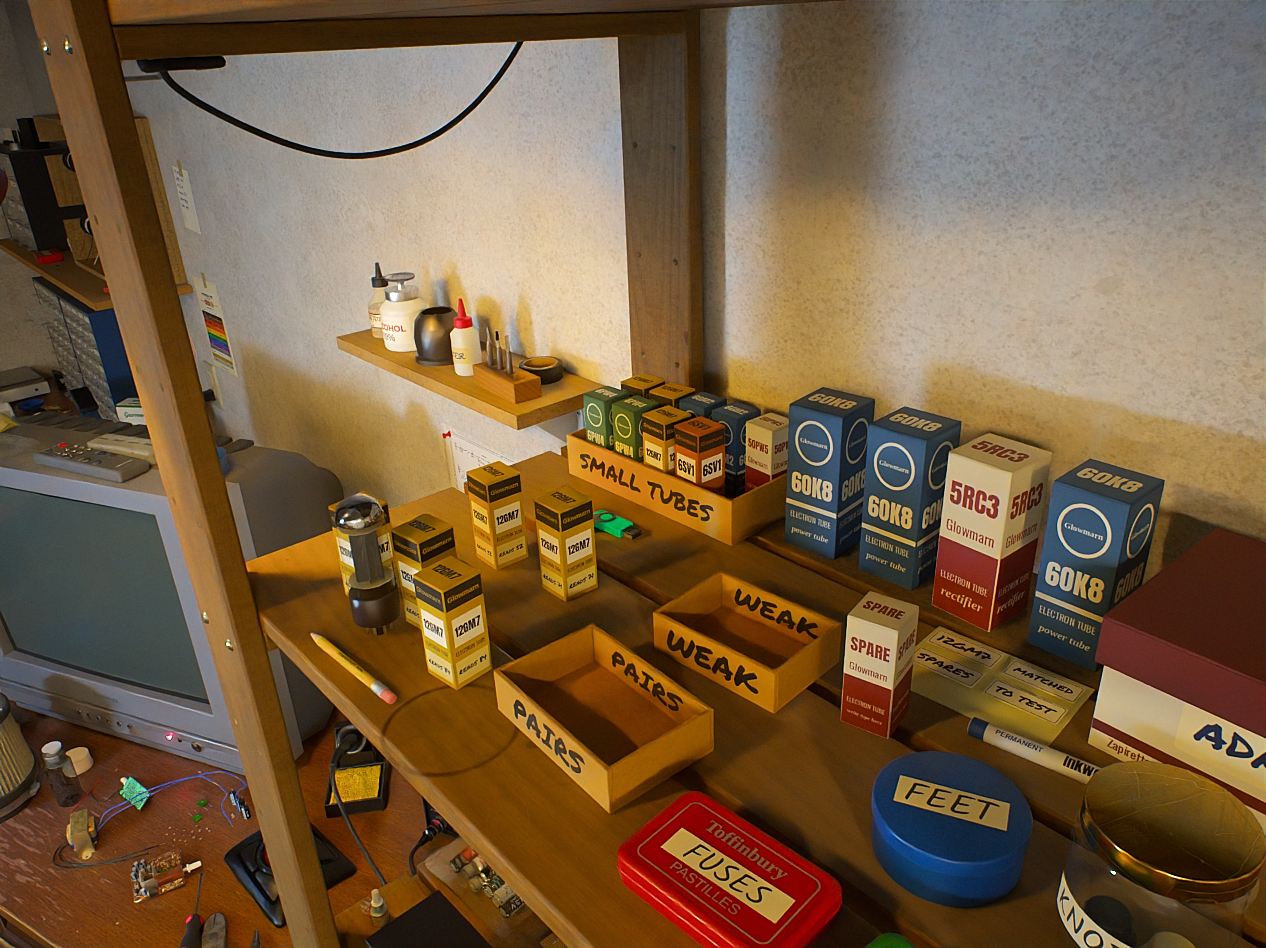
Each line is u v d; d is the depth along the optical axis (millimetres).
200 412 623
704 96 855
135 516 1265
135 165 555
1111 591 570
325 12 459
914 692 585
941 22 670
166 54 549
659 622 621
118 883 1249
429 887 982
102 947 1161
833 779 520
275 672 1342
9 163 2565
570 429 1163
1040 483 616
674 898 429
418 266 1351
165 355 598
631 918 444
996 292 703
